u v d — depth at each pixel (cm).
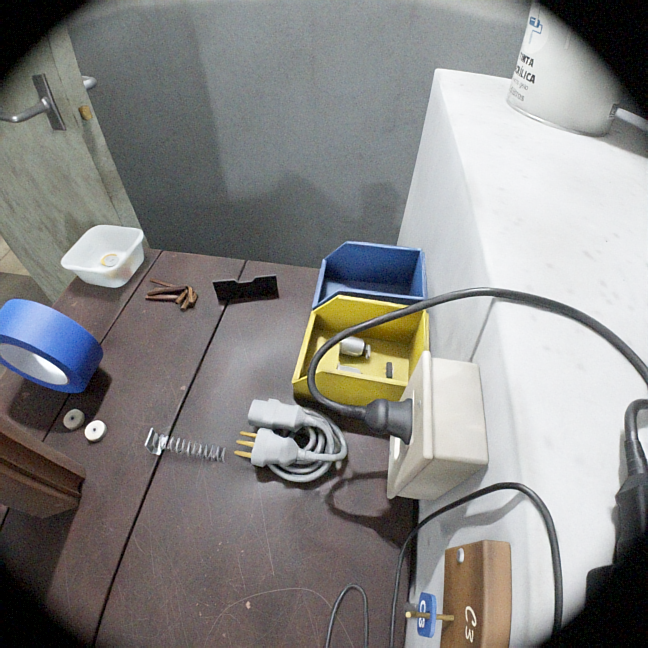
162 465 33.1
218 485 32.0
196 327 43.8
